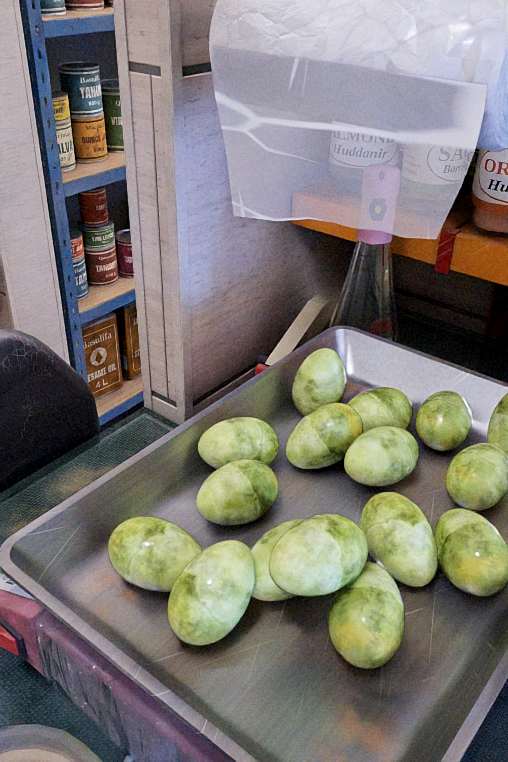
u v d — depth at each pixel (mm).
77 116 1832
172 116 579
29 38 1557
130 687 392
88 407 731
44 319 1789
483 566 394
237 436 481
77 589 418
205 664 377
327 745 341
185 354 704
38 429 691
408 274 966
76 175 1807
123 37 577
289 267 800
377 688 367
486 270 646
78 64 1834
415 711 357
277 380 563
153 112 594
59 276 1966
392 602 366
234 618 371
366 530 423
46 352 679
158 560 393
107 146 1985
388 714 355
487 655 365
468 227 667
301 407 547
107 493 447
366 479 471
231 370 782
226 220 682
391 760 335
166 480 480
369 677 372
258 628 397
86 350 2120
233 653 383
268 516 472
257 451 484
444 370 572
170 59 556
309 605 411
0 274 1665
